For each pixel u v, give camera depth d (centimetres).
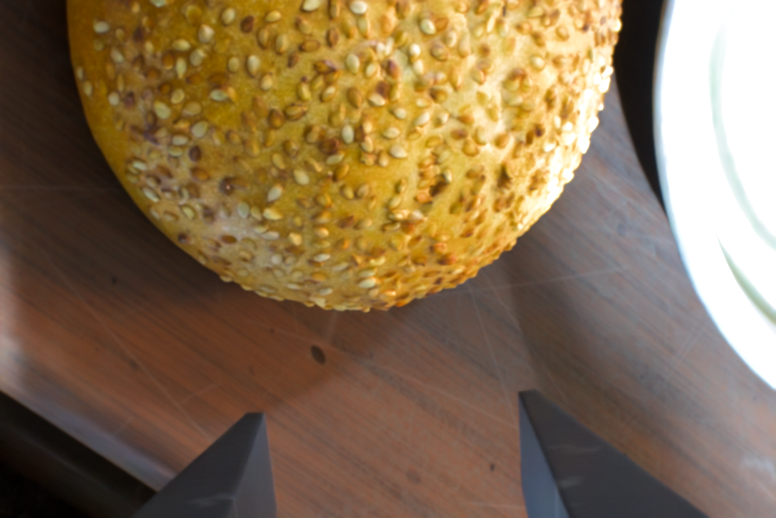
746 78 28.6
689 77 26.3
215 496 15.6
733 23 28.3
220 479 15.9
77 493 76.3
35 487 107.3
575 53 24.1
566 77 24.0
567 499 15.1
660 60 26.3
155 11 22.5
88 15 23.1
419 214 23.6
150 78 22.7
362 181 23.0
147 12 22.6
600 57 24.6
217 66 22.5
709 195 28.0
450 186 23.5
